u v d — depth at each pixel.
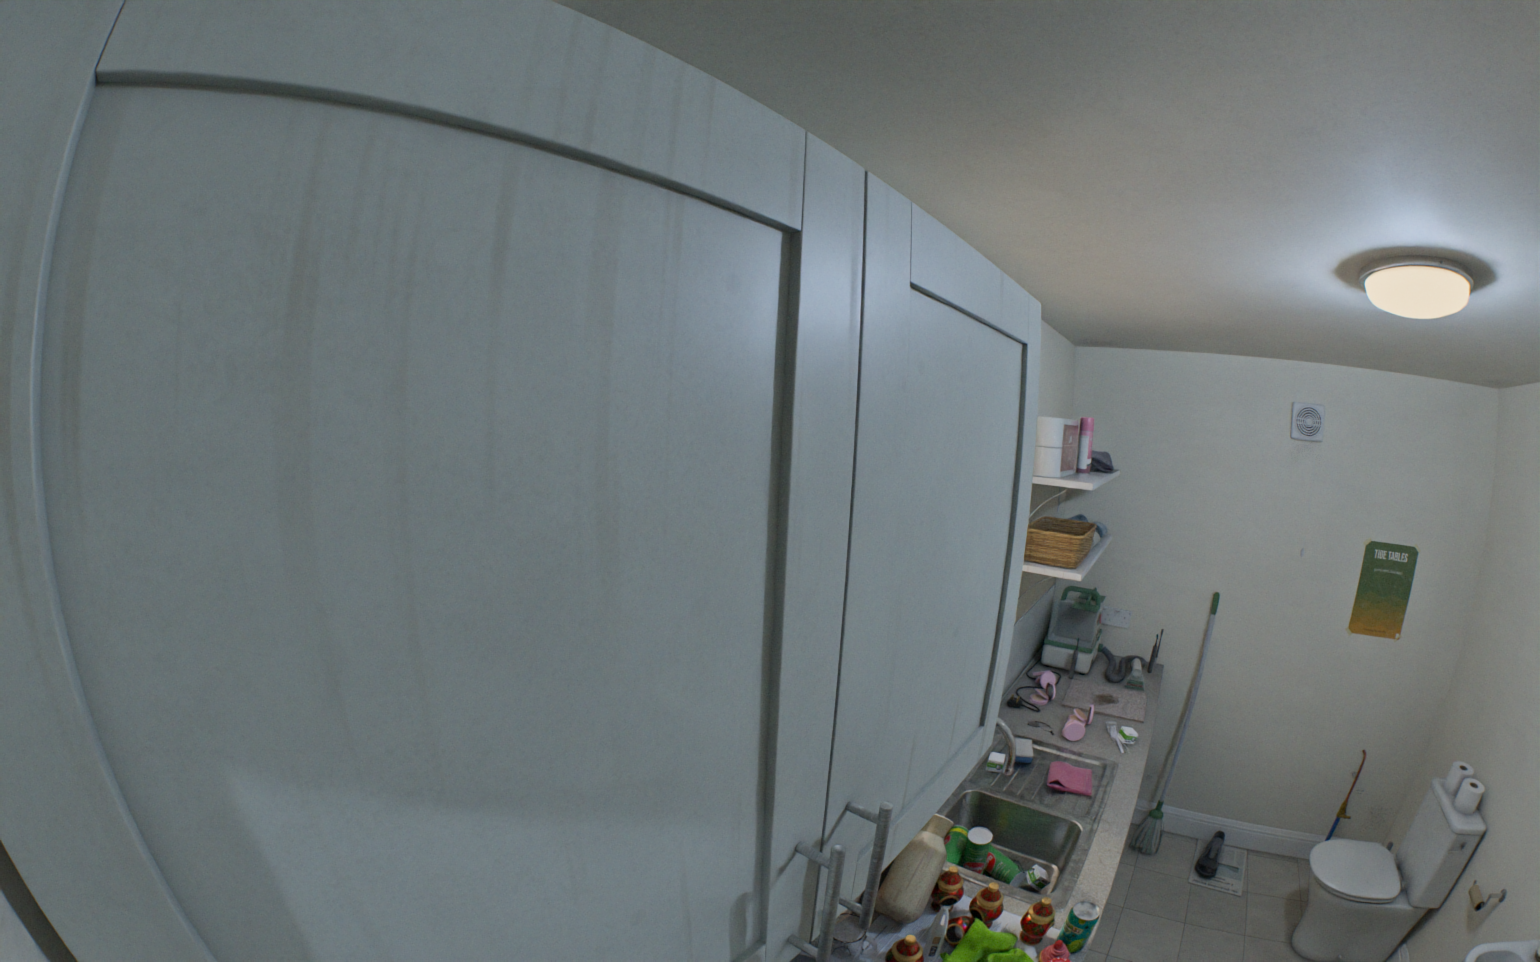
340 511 0.160
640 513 0.268
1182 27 0.334
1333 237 0.639
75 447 0.079
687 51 0.503
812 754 0.400
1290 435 1.820
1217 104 0.434
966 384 0.566
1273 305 1.136
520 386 0.213
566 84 0.194
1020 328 0.679
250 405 0.131
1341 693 1.637
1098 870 1.061
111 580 0.091
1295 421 1.781
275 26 0.098
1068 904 0.968
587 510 0.245
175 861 0.093
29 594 0.060
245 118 0.106
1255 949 1.234
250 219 0.119
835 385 0.368
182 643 0.112
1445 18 0.132
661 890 0.299
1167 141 0.551
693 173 0.256
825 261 0.346
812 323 0.343
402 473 0.178
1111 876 1.031
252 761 0.129
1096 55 0.423
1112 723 1.775
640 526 0.269
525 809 0.225
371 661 0.170
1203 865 1.770
